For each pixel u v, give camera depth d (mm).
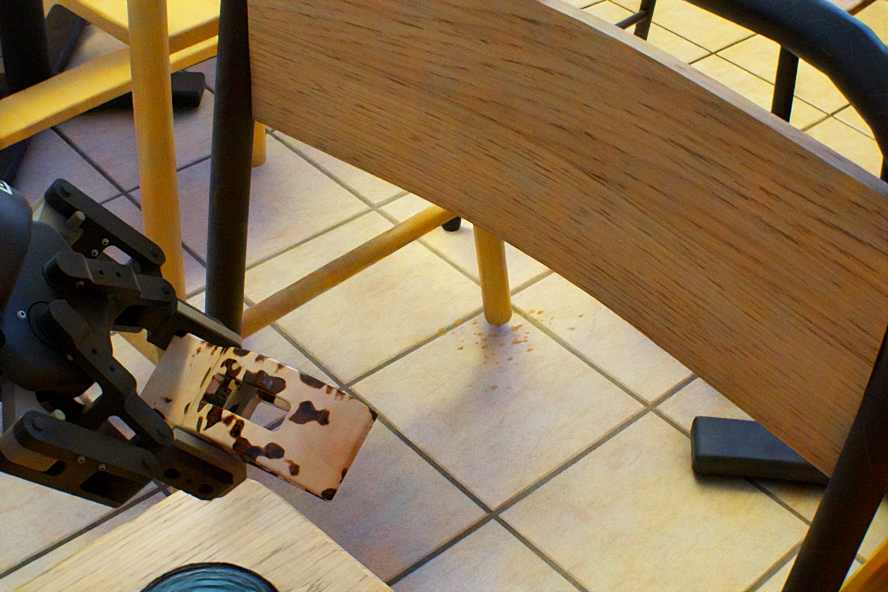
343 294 1582
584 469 1370
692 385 1481
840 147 1916
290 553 691
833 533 447
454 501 1326
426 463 1367
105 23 1066
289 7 575
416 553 1269
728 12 409
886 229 394
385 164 588
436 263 1638
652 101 461
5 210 427
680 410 1447
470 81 529
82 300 474
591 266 527
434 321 1550
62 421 427
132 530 696
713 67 2090
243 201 657
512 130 526
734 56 2127
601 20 473
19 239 426
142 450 450
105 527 1270
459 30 519
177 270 1113
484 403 1443
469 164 554
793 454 1347
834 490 442
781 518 1323
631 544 1289
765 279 449
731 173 443
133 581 668
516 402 1447
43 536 1254
